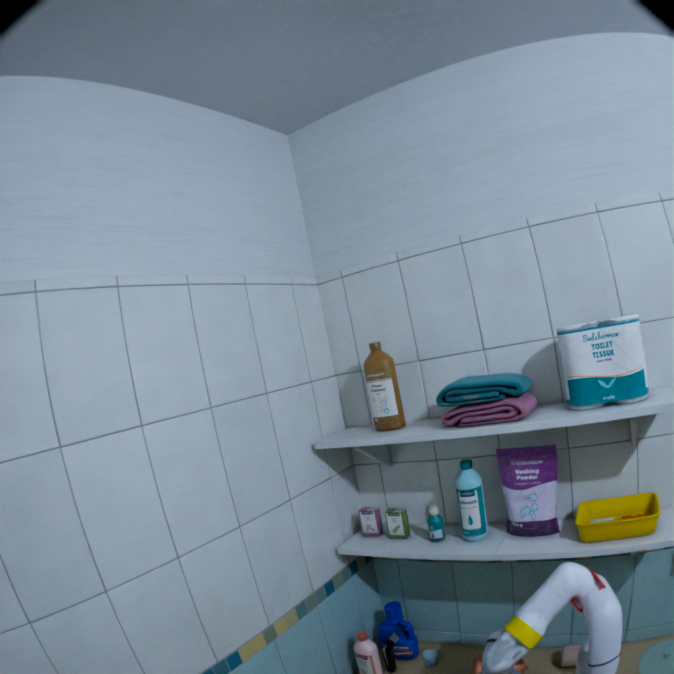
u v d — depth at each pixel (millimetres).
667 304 954
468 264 1248
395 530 1356
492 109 1126
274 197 1418
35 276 758
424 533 1356
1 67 565
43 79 722
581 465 1144
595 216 1027
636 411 869
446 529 1346
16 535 644
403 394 1420
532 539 1119
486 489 1312
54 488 736
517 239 1159
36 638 607
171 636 873
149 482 922
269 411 1264
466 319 1277
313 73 1133
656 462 1017
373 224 1399
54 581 686
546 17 837
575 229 1065
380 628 1434
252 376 1229
